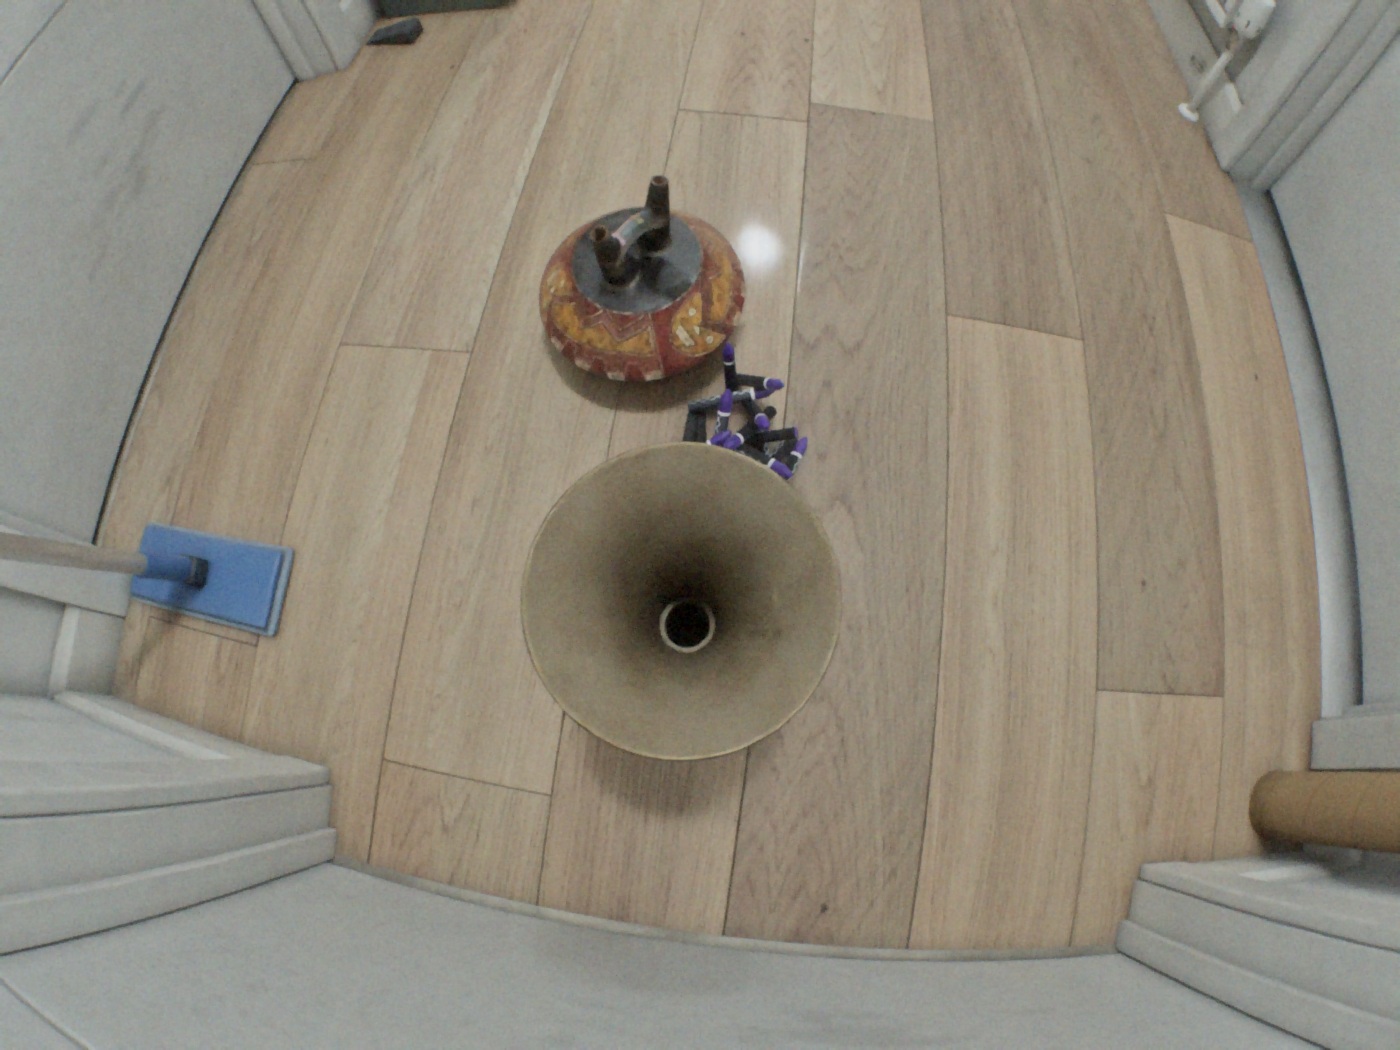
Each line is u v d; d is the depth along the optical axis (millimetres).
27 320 526
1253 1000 332
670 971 486
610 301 624
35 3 375
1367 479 621
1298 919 333
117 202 621
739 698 353
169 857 367
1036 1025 389
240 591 648
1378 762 470
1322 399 705
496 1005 374
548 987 419
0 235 456
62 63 455
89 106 523
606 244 561
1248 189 809
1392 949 232
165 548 663
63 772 306
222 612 642
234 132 800
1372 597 594
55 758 368
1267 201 804
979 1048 360
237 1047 234
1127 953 519
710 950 547
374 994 345
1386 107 499
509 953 469
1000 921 563
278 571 659
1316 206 692
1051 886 570
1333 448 685
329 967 363
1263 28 656
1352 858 471
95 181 574
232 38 722
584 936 539
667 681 373
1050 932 556
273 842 498
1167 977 448
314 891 491
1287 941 332
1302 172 711
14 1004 165
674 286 627
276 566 656
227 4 683
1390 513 575
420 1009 343
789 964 527
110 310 656
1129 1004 404
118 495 707
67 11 426
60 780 290
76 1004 198
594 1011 393
